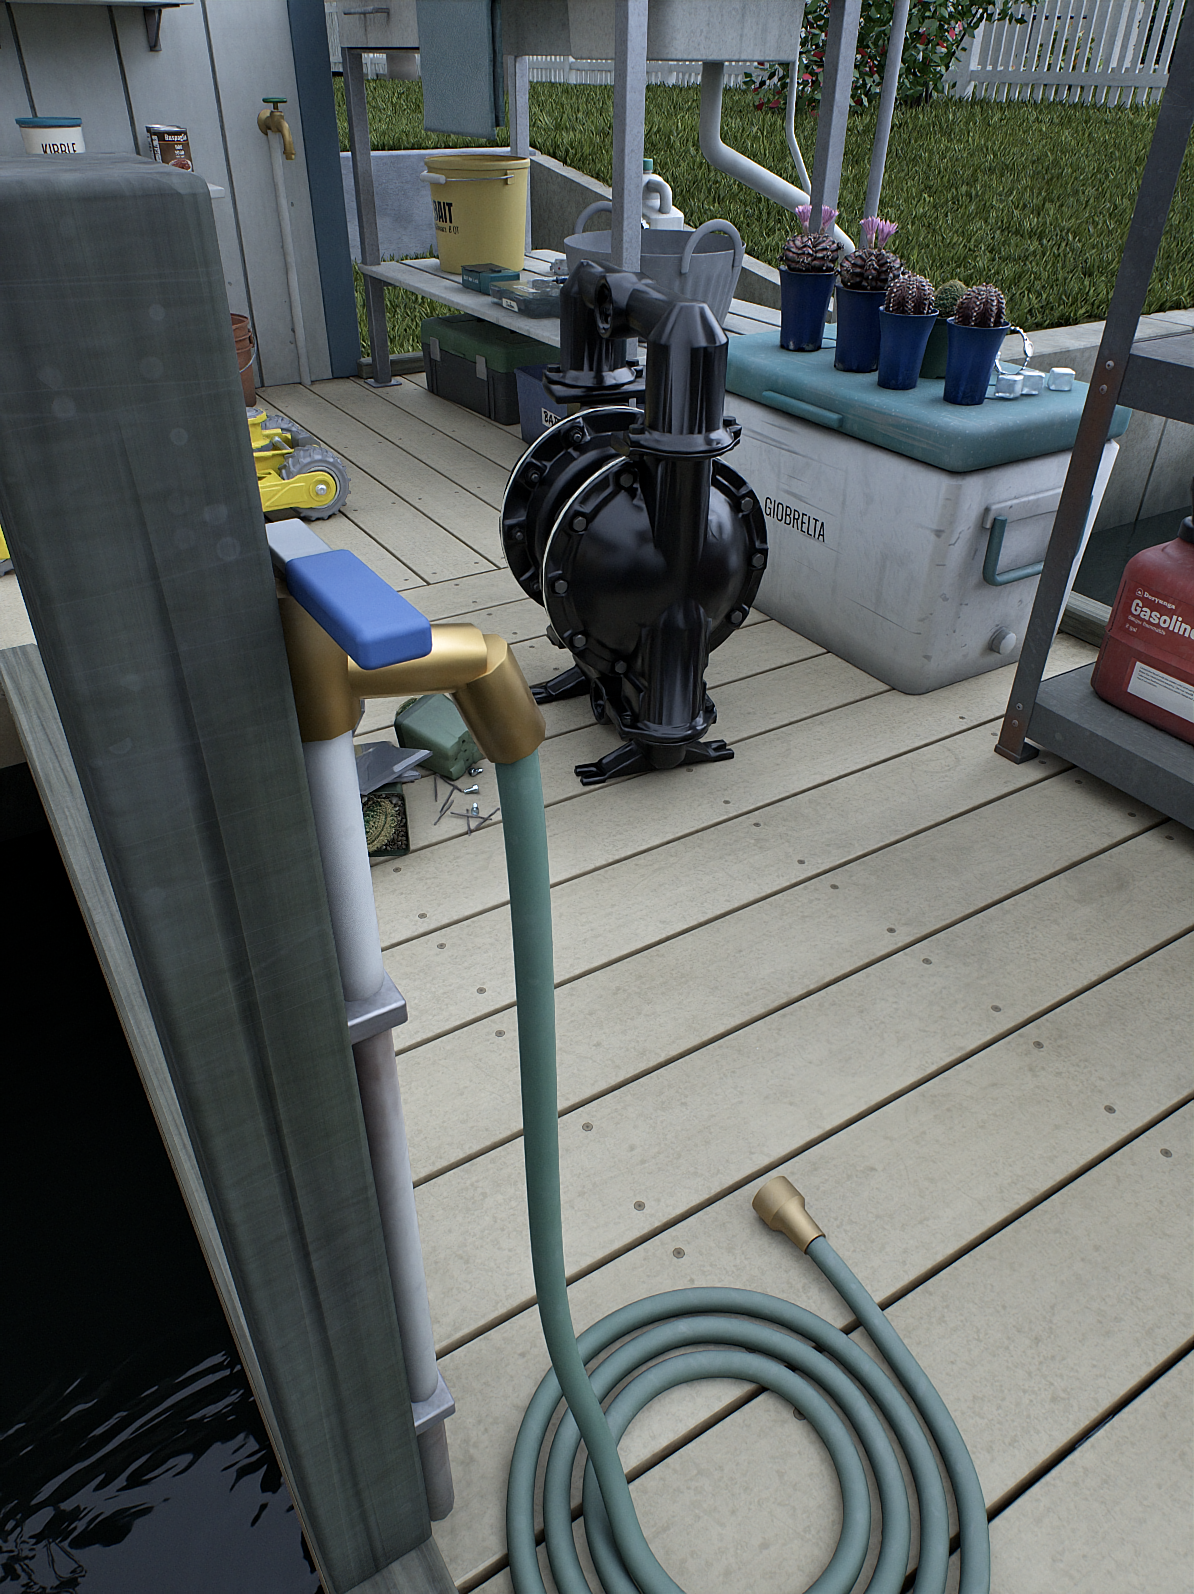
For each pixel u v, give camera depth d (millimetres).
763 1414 721
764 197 5222
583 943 1101
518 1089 945
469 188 2550
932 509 1383
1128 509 4790
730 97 10405
